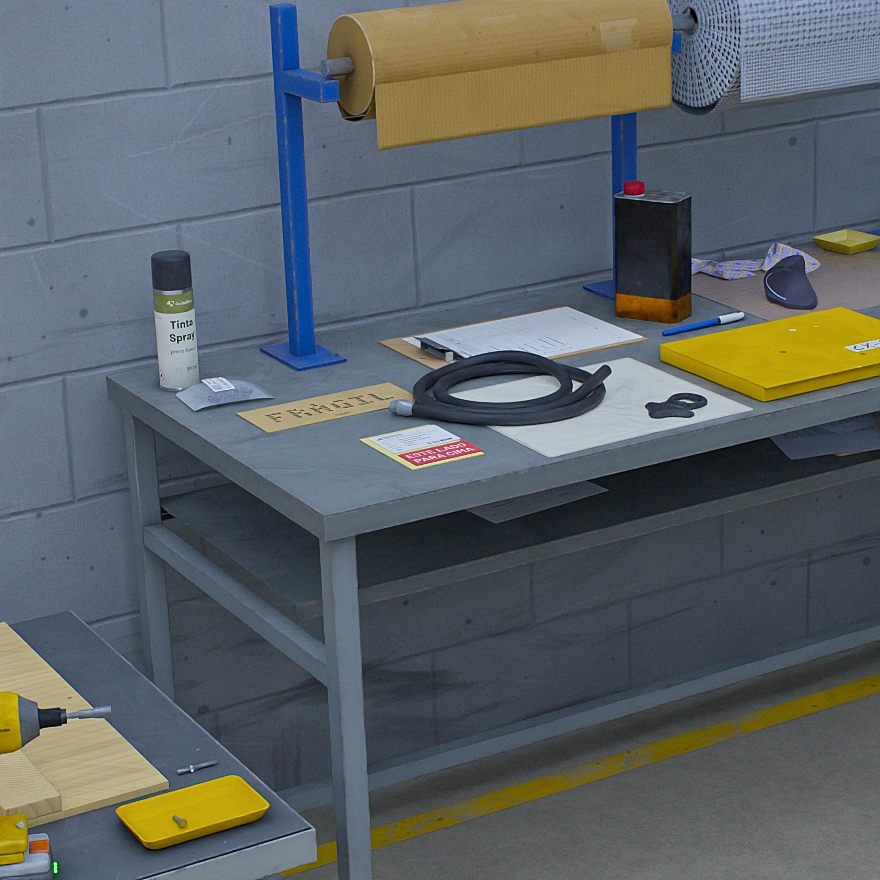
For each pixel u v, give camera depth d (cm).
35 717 247.8
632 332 344.8
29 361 333.2
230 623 362.3
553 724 368.5
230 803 270.3
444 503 285.0
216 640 361.8
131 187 333.9
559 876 350.8
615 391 318.4
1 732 246.2
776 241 397.1
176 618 357.1
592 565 395.9
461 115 321.0
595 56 329.7
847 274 372.9
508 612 389.4
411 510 282.8
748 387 313.9
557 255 374.9
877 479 424.3
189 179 338.2
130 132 331.6
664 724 399.1
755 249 395.3
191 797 271.0
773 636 421.7
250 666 366.3
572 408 307.4
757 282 370.2
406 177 356.7
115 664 310.2
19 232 327.1
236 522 331.7
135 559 350.7
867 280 369.0
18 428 335.2
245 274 347.1
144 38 328.8
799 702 405.3
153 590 342.2
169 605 355.9
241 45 336.7
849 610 429.7
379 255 358.0
